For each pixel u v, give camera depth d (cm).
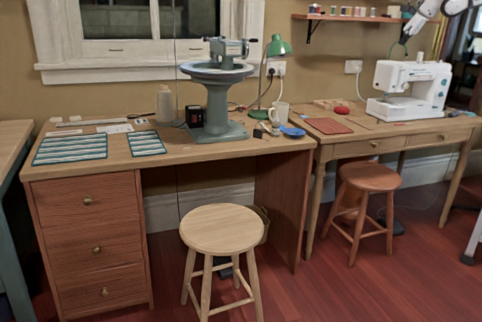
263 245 197.8
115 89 167.5
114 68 162.3
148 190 195.2
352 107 198.9
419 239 207.4
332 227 216.3
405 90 231.1
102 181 121.6
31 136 162.7
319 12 176.1
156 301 157.6
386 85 171.4
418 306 159.6
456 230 217.1
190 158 127.7
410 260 189.4
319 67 201.5
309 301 160.7
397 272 180.4
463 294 167.2
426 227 219.2
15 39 145.2
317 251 194.4
